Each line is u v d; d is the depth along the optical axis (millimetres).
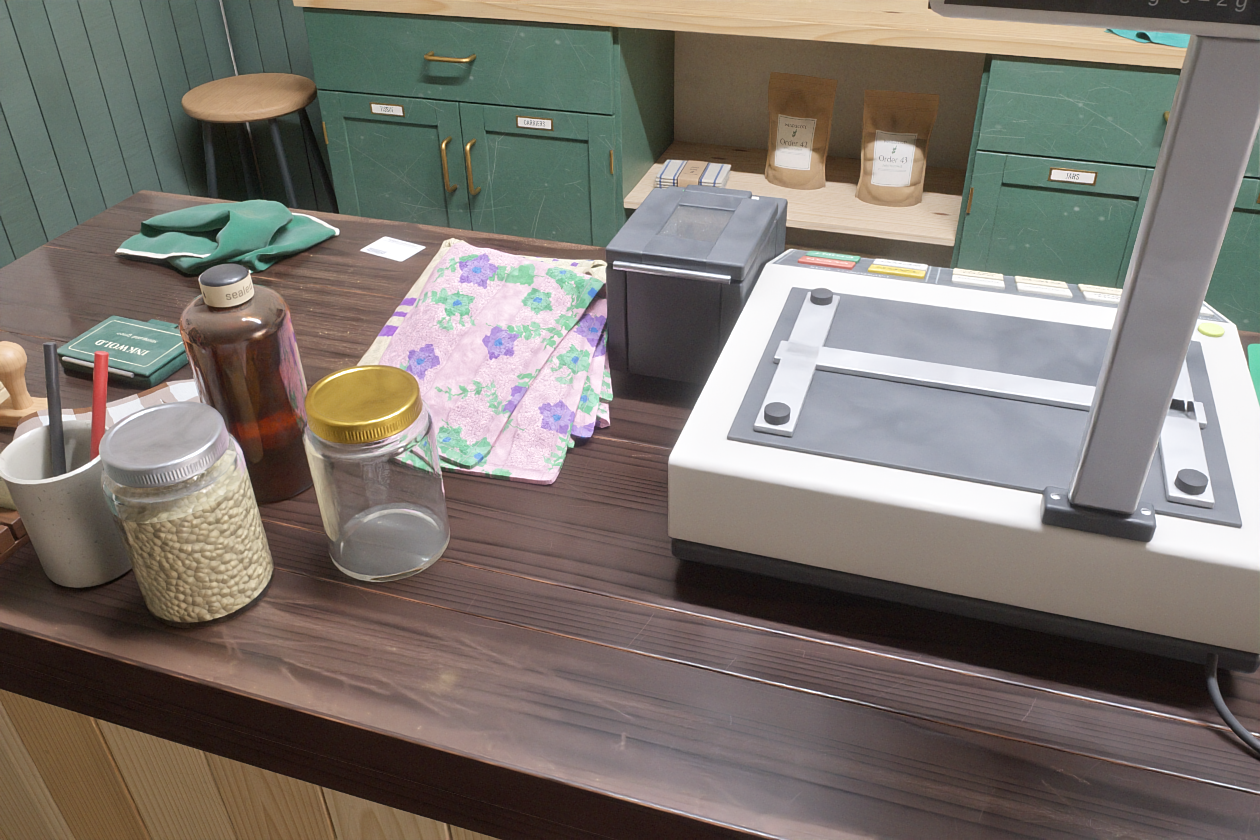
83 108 2397
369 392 669
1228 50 439
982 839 540
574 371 851
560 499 776
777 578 681
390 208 2447
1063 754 582
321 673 640
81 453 716
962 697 617
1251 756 578
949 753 584
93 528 682
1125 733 593
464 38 2150
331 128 2368
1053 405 688
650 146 2389
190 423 643
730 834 551
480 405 825
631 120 2227
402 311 926
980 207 2010
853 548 645
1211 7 419
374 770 627
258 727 641
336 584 704
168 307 1035
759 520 656
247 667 644
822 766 579
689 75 2468
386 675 638
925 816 551
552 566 716
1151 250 494
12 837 962
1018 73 1857
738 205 901
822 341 751
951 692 620
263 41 2794
